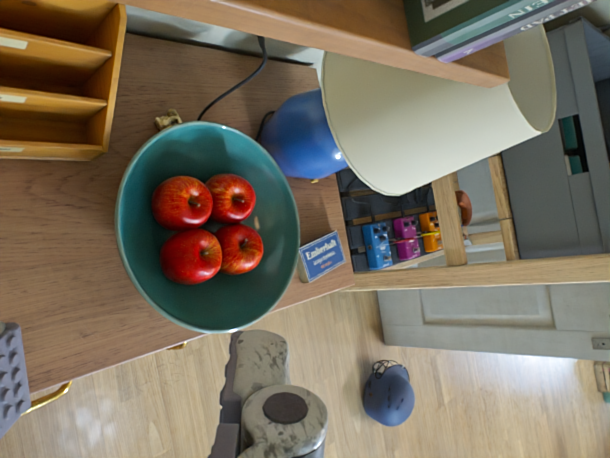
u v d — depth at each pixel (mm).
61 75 533
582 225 775
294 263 697
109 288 579
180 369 1500
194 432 1506
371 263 1176
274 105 824
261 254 653
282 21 218
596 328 1601
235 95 763
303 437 72
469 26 270
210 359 1583
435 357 2587
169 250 583
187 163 649
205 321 604
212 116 725
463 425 2705
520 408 3287
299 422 74
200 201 599
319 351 1955
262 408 77
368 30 263
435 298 2049
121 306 587
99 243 577
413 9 291
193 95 705
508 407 3154
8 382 98
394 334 2218
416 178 606
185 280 590
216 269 600
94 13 496
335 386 1995
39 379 513
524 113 609
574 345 1655
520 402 3300
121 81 626
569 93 764
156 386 1437
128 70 635
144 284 563
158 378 1445
